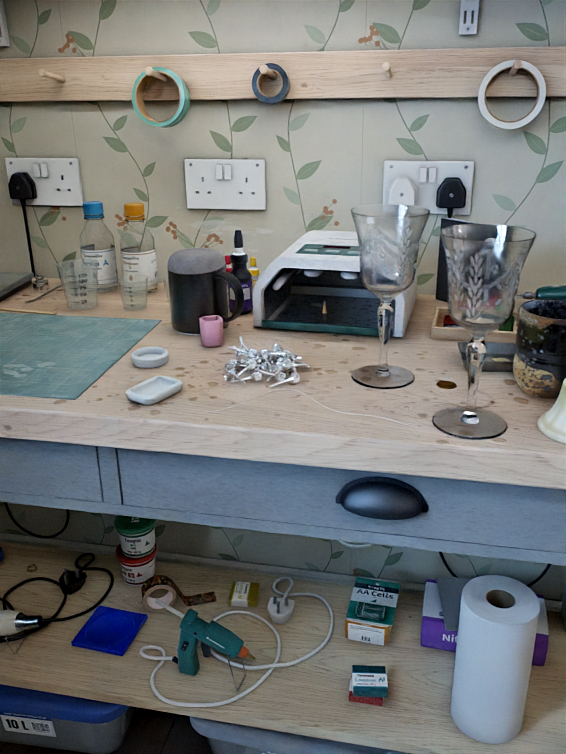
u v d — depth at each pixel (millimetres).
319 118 1200
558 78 1089
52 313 1145
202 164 1262
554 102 1118
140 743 1345
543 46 1092
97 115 1276
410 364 926
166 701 1178
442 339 1010
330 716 1151
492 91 1114
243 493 849
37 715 1262
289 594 1417
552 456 704
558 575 1435
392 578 1522
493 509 788
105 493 893
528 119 1095
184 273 1010
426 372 901
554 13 1073
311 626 1341
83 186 1332
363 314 1093
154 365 925
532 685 1204
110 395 848
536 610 1038
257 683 1209
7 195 1371
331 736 1130
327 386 864
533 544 794
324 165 1227
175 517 884
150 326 1079
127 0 1192
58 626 1350
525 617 1024
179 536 1598
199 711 1170
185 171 1273
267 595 1423
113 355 968
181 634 1201
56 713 1252
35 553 1560
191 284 1014
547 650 1227
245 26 1169
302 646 1294
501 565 1454
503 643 1024
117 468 874
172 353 976
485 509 790
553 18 1076
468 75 1113
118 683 1221
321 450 755
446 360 938
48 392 855
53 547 1672
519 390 845
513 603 1066
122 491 886
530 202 1180
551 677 1219
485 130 1153
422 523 814
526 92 1105
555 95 1099
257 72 1151
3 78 1268
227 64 1181
